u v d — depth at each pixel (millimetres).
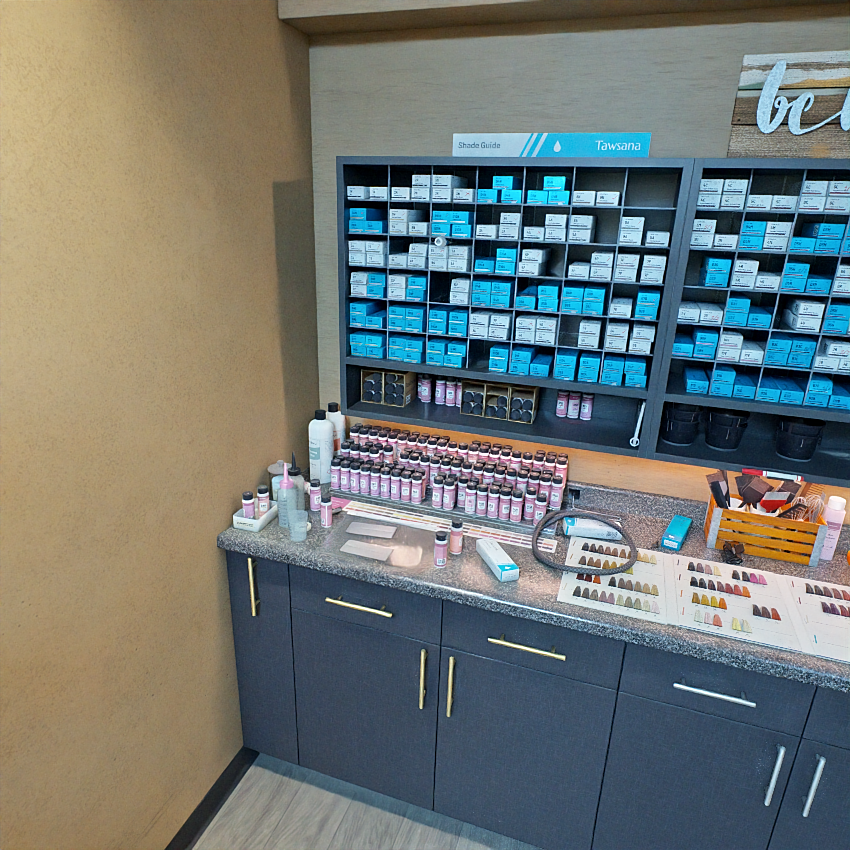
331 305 2069
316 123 1893
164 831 1672
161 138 1329
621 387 1603
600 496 1942
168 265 1400
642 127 1613
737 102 1339
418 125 1796
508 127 1719
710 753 1449
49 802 1281
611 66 1593
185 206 1426
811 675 1279
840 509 1646
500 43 1660
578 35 1596
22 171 1044
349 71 1813
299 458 2117
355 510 1886
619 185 1664
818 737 1349
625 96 1604
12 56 1002
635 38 1558
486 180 1772
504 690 1590
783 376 1636
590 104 1636
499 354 1703
